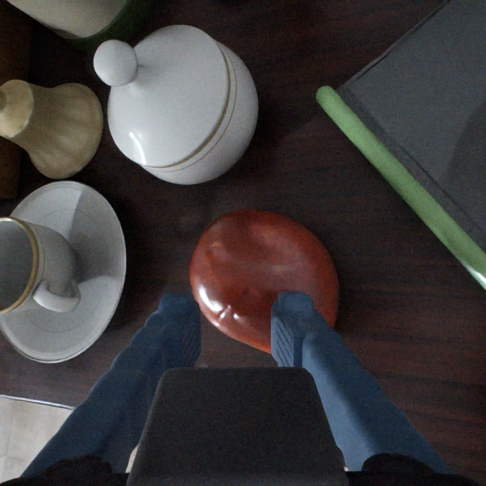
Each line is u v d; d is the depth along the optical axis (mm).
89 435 132
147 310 339
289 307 216
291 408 83
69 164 383
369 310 269
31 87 353
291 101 310
